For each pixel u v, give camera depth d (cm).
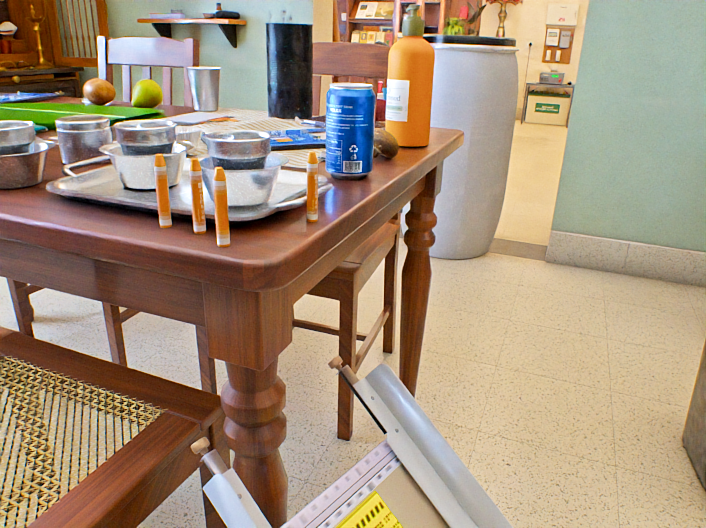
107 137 77.7
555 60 686.4
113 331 153.6
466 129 226.8
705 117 212.1
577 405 153.5
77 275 62.9
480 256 258.5
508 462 131.8
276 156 63.0
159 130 62.3
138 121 66.9
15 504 58.0
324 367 167.8
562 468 130.3
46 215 55.5
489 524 64.6
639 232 235.8
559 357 177.1
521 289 225.3
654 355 179.7
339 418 135.5
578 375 167.6
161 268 49.5
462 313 203.9
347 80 151.9
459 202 238.7
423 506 65.0
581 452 135.7
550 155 501.0
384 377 69.0
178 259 48.4
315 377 162.7
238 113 130.2
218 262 46.9
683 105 213.5
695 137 215.7
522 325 196.5
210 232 52.2
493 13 695.5
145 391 77.7
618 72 217.9
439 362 172.3
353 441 137.3
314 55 153.0
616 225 238.3
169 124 66.9
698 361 176.9
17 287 166.5
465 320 198.8
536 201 352.2
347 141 70.2
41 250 63.7
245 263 46.0
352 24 754.7
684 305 215.7
